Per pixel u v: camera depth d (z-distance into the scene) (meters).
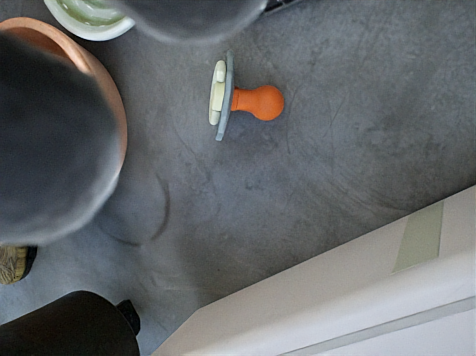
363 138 0.192
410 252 0.138
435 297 0.119
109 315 0.248
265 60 0.206
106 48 0.256
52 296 0.357
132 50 0.246
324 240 0.215
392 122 0.184
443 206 0.165
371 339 0.132
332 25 0.186
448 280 0.116
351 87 0.189
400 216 0.192
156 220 0.272
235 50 0.213
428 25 0.168
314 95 0.198
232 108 0.197
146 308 0.299
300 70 0.199
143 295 0.297
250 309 0.189
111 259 0.305
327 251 0.206
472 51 0.163
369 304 0.130
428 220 0.158
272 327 0.154
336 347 0.139
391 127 0.185
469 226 0.131
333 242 0.213
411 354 0.126
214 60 0.221
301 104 0.203
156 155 0.258
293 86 0.202
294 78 0.201
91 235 0.309
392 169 0.189
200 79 0.228
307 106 0.201
